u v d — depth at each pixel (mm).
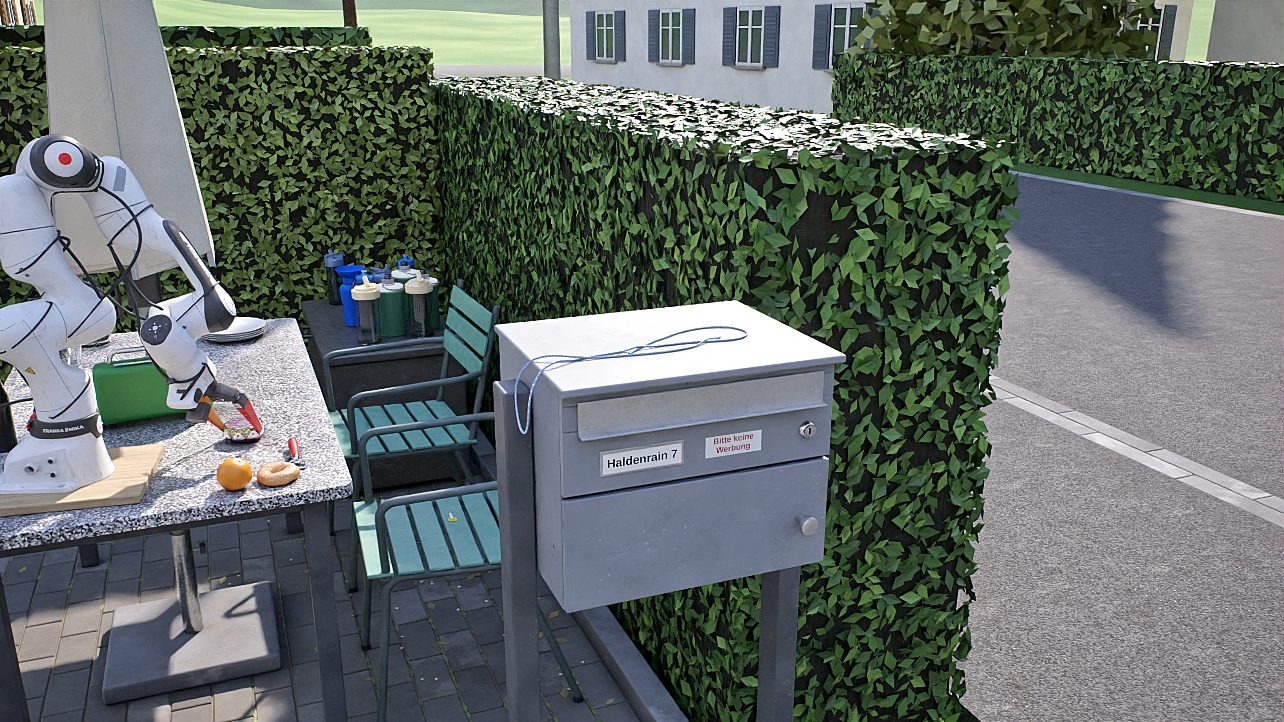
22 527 2074
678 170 2340
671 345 1492
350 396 3856
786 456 1484
